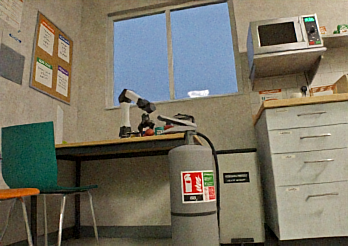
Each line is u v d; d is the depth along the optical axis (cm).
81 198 230.3
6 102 163.8
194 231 100.8
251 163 169.3
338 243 136.3
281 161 146.2
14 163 135.4
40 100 198.7
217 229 106.6
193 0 253.8
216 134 216.8
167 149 215.1
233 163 171.7
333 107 146.0
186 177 105.7
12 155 136.1
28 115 184.0
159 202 215.1
